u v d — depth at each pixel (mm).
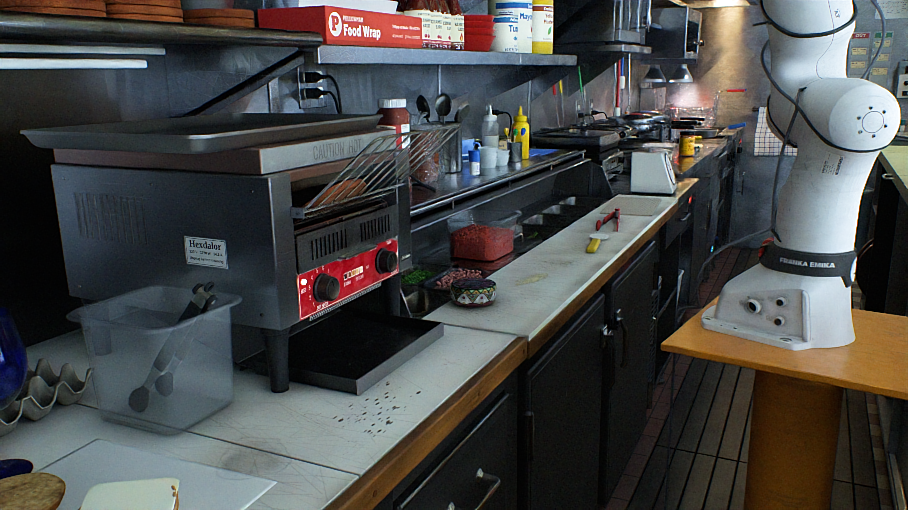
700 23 5013
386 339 1237
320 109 1929
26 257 1235
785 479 1166
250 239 990
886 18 4956
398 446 897
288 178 989
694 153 3835
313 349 1190
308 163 1055
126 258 1103
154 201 1051
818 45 1021
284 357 1041
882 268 3615
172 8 1077
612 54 3678
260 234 980
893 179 2829
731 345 1112
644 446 2710
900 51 4971
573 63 2674
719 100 5526
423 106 2073
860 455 2624
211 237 1019
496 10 2452
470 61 1889
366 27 1500
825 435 1141
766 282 1129
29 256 1240
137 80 1404
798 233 1089
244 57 1371
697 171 3660
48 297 1278
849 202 1059
